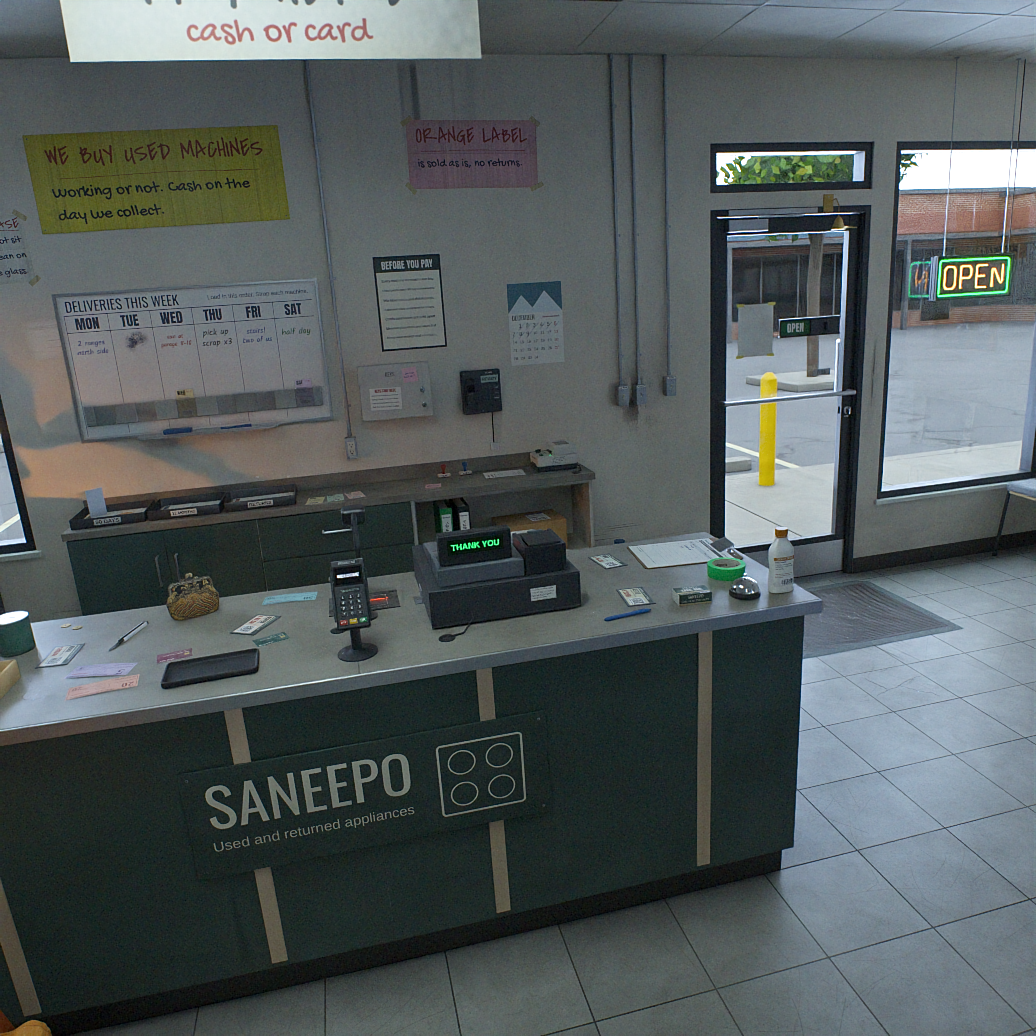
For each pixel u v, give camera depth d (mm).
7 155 3172
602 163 3743
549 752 2014
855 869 2323
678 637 2019
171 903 1872
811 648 3749
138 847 1817
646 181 3814
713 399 4187
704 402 4178
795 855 2400
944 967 1964
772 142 3916
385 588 2331
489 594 2017
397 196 3566
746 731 2146
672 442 4192
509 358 3873
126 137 3252
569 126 3665
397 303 3677
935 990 1901
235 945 1941
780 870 2342
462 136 3566
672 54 3672
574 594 2074
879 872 2304
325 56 1720
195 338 3504
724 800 2189
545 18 3103
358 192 3523
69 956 1844
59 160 3216
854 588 4441
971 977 1929
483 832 2028
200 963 1931
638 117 3729
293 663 1868
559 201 3741
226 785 1816
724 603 2058
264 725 1815
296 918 1963
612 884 2170
